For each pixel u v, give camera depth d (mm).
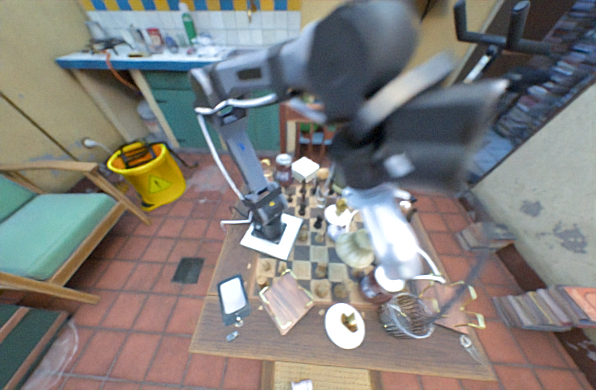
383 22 106
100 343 988
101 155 1811
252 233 562
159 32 1614
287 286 459
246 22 1578
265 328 420
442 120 109
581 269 925
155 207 1601
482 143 164
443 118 108
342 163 175
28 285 822
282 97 192
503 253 1266
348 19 106
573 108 980
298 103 193
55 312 982
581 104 953
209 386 879
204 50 1485
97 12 1595
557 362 930
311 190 708
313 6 1482
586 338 895
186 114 1747
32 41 1312
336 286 469
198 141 1976
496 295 1134
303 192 638
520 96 2330
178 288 1169
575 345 928
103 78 1702
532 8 1386
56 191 1485
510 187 1250
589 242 904
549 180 1059
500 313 1069
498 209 1317
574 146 969
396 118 127
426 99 119
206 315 437
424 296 443
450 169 115
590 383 876
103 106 1744
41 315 927
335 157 180
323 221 613
